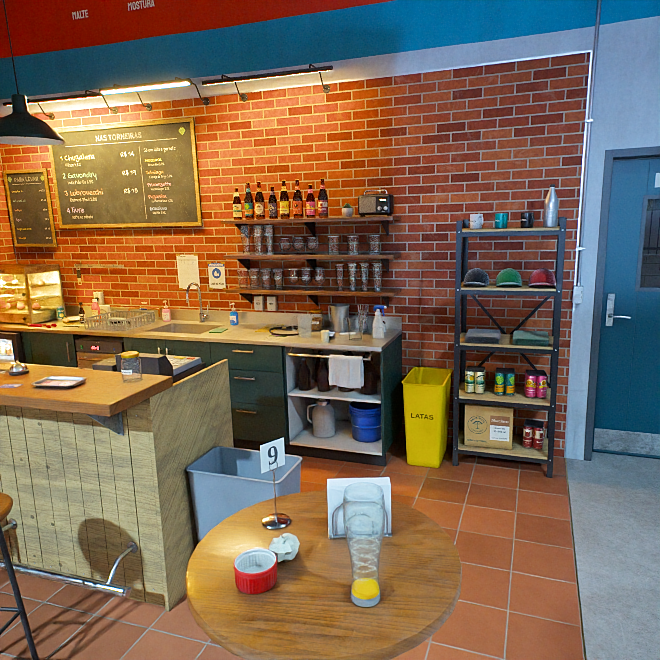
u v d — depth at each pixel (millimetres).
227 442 3096
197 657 2392
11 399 2384
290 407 4261
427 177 4085
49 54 4953
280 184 4477
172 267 4977
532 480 3829
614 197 3856
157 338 4446
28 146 5232
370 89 4096
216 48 4429
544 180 3832
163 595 2663
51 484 2766
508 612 2600
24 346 4966
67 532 2796
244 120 4471
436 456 4017
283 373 4164
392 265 4303
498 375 3917
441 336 4286
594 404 4010
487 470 3989
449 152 4000
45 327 4898
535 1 3646
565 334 3985
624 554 3010
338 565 1231
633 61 3536
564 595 2705
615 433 4160
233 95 4460
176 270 4969
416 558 1248
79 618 2652
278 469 2862
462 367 4274
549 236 3891
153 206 4895
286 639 1025
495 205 3968
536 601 2668
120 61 4735
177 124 4658
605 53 3575
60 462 2716
